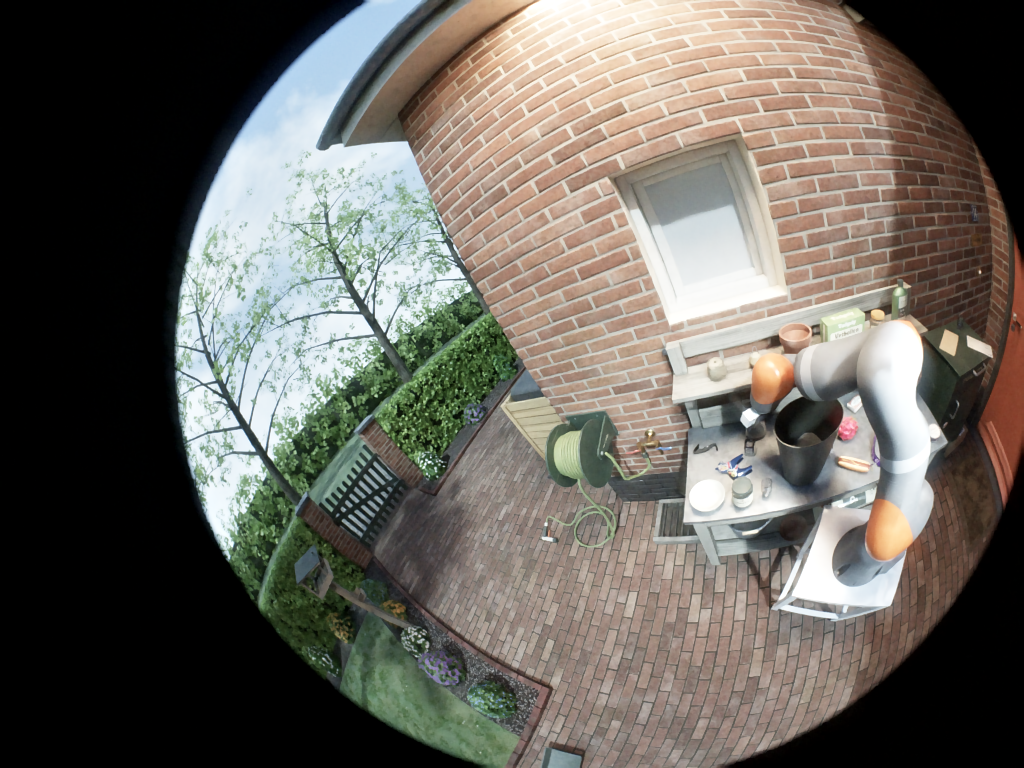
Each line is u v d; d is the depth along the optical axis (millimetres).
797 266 790
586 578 1477
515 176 849
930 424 468
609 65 537
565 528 1937
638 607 1170
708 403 1232
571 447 1231
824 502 694
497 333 5644
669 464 1559
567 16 387
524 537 1972
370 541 2340
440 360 4290
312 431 6314
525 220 951
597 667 826
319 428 6676
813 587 442
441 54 440
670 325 1063
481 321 5533
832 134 456
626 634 1014
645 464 1611
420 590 1561
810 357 480
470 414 4126
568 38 468
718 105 555
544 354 1304
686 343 1060
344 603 1098
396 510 2868
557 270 1042
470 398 4611
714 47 401
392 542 2266
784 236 750
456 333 16330
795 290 839
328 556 1342
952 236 331
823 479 700
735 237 969
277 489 3648
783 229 737
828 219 651
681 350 1077
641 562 1462
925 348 650
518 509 2295
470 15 270
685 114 606
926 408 540
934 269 490
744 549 1087
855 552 371
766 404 692
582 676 772
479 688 553
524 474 2719
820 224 675
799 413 776
